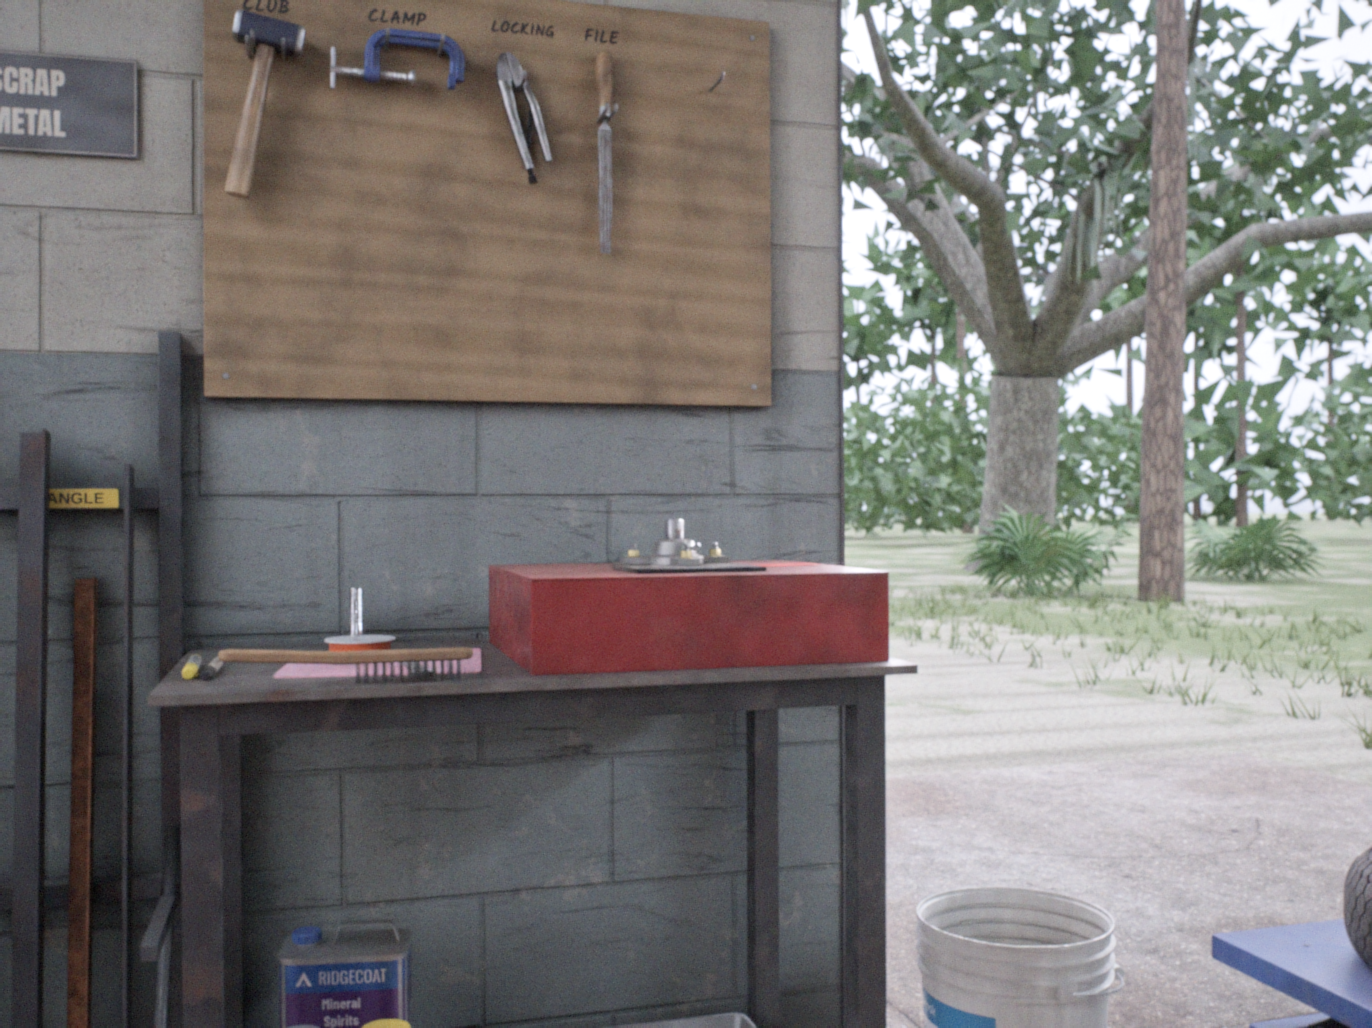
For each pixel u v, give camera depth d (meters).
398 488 1.936
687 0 2.059
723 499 2.075
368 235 1.903
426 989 1.947
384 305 1.909
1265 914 3.128
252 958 1.879
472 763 1.966
